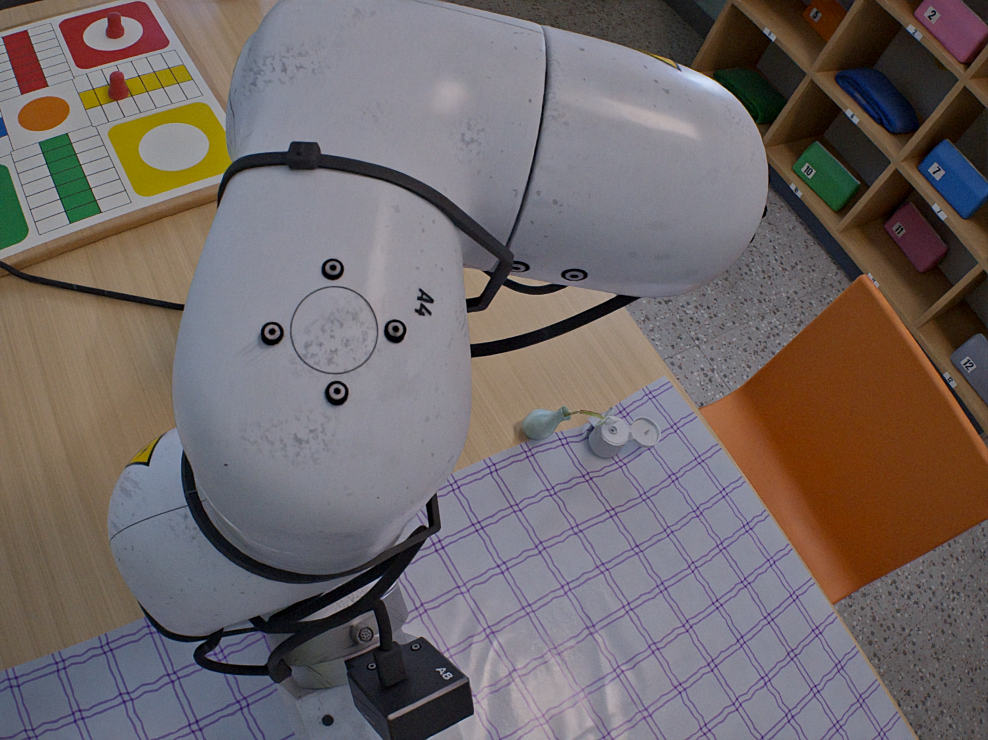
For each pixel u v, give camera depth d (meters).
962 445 0.823
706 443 0.682
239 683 0.473
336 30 0.187
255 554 0.238
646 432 0.641
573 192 0.205
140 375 0.568
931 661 1.445
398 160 0.178
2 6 1.637
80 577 0.477
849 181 1.954
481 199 0.204
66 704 0.430
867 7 1.684
